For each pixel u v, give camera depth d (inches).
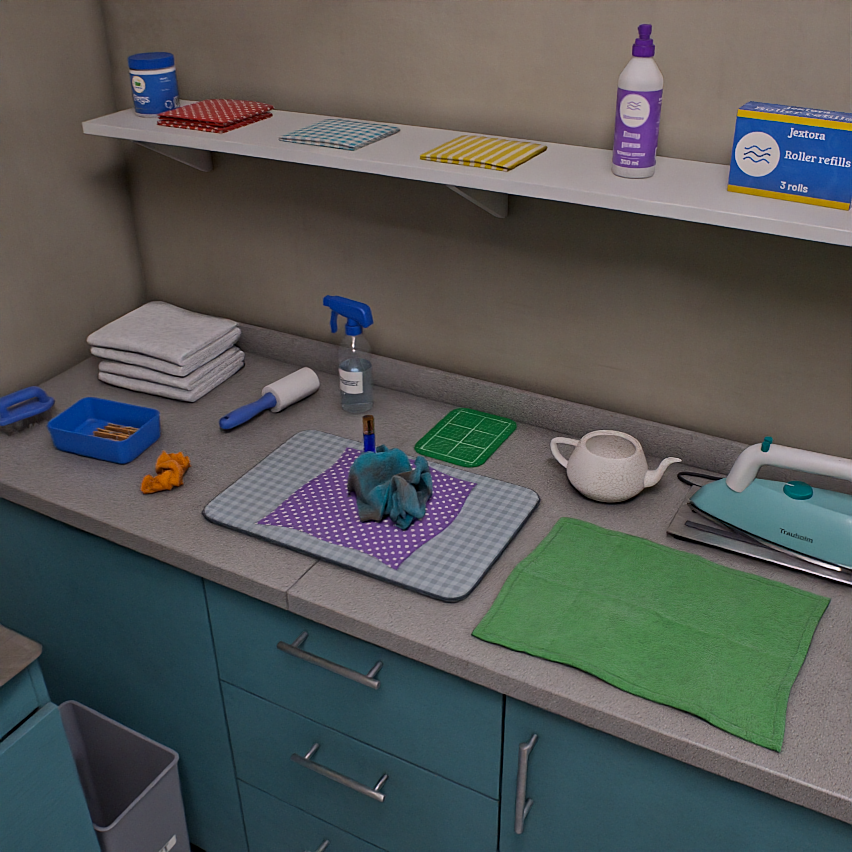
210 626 61.46
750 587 53.70
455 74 61.88
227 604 59.26
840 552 53.61
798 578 54.76
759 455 55.14
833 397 59.17
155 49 72.69
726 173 54.58
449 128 63.80
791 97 52.78
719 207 49.31
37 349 76.15
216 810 71.92
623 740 47.98
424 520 59.19
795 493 54.95
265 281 77.67
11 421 69.01
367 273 72.37
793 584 54.32
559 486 63.13
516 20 58.37
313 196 71.64
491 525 58.77
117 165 78.82
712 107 55.08
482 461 65.67
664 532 58.70
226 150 62.56
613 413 66.42
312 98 67.90
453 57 61.42
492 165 55.48
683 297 61.10
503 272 66.67
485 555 56.27
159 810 65.94
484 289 68.02
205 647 62.62
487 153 56.97
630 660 49.18
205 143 63.14
